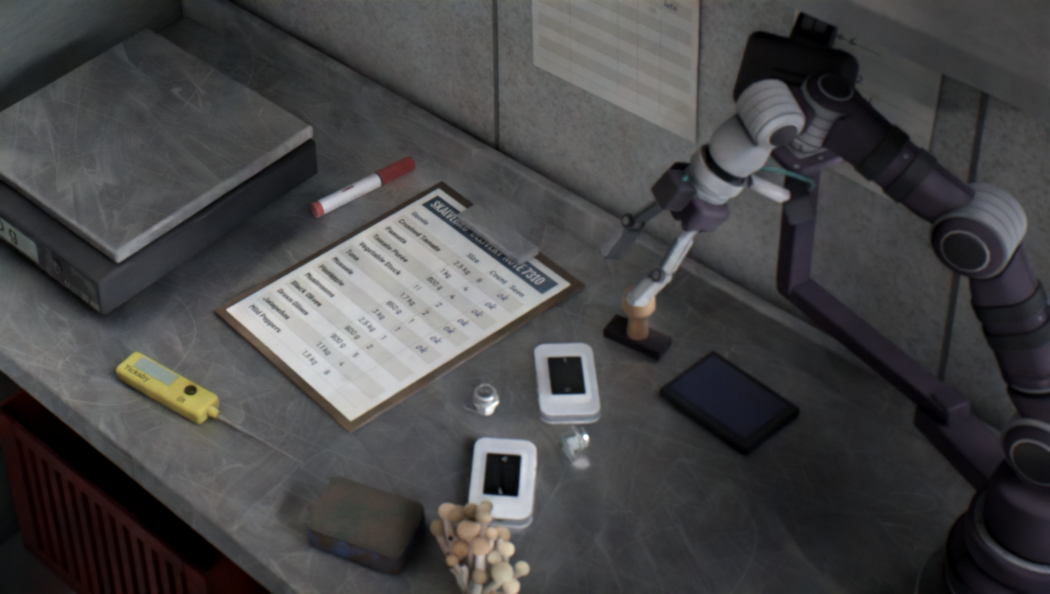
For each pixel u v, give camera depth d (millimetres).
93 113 2336
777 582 1813
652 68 2019
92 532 2538
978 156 1755
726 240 2054
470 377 2053
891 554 1827
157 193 2208
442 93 2313
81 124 2321
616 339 2070
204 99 2338
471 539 1784
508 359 2069
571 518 1894
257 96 2334
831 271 1958
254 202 2255
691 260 2091
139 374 2074
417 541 1880
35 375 2113
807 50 1717
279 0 2484
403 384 2046
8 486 2834
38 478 2593
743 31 1904
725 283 2059
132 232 2159
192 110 2323
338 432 2008
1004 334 1554
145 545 2414
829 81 1562
